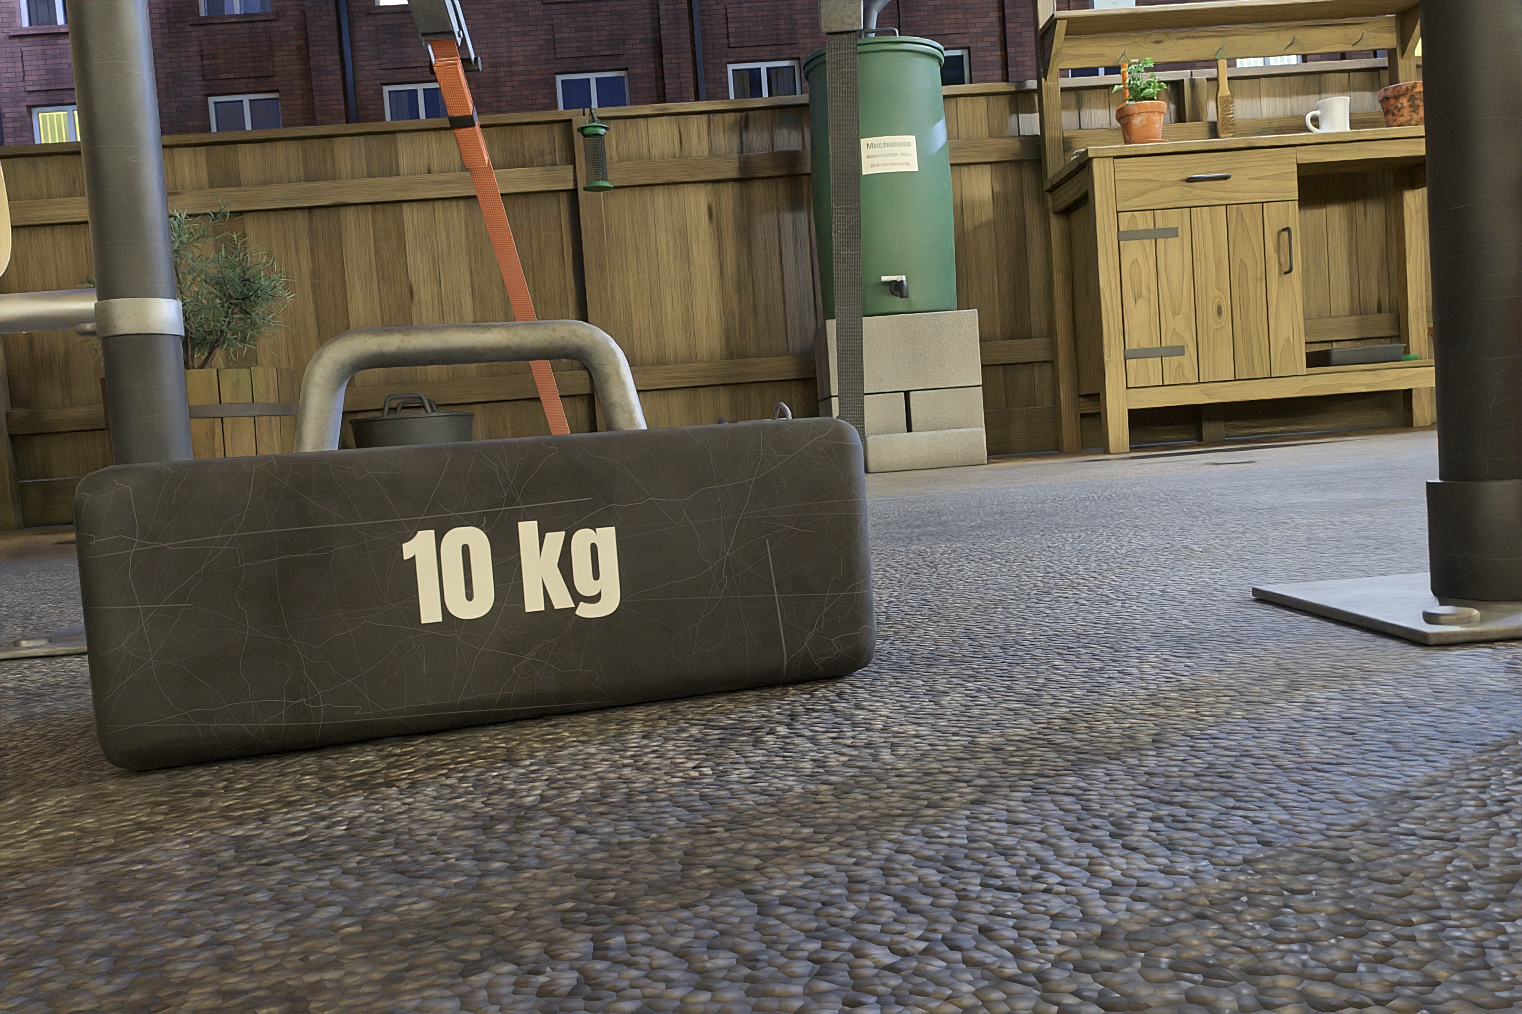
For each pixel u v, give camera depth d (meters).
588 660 0.495
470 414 3.627
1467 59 0.568
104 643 0.443
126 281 0.854
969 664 0.551
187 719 0.451
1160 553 0.933
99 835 0.379
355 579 0.467
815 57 3.712
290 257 4.086
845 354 1.678
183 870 0.339
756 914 0.277
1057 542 1.076
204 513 0.450
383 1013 0.240
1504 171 0.566
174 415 0.873
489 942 0.272
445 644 0.478
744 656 0.515
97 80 0.846
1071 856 0.299
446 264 4.107
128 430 0.860
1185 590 0.730
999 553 1.019
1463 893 0.260
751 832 0.335
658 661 0.504
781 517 0.518
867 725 0.449
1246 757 0.372
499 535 0.483
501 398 4.098
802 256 4.154
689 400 4.165
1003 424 4.206
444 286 4.111
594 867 0.316
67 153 4.036
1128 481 1.993
